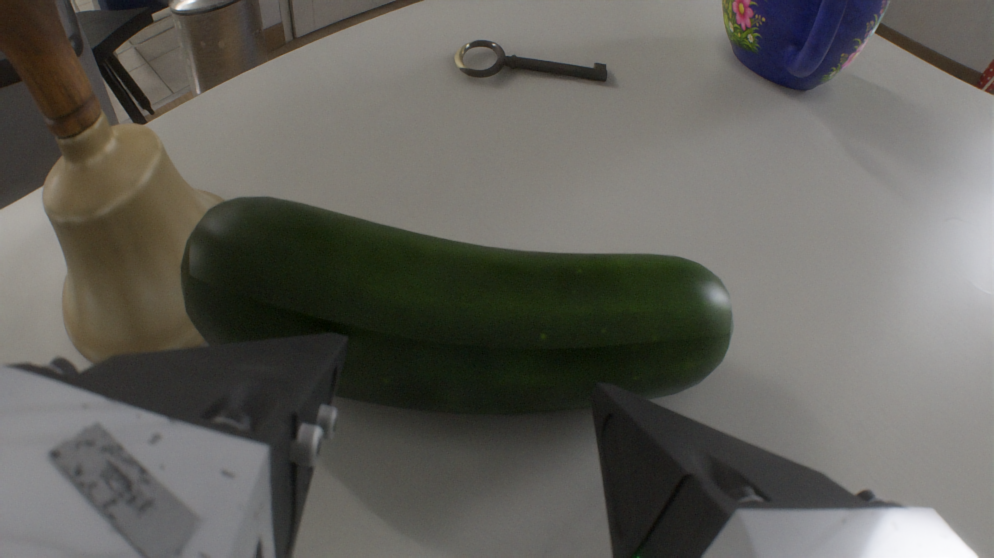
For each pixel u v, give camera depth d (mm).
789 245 214
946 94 338
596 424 124
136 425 53
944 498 146
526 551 138
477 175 224
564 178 227
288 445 74
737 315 190
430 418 160
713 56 310
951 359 182
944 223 236
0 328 163
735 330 186
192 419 61
